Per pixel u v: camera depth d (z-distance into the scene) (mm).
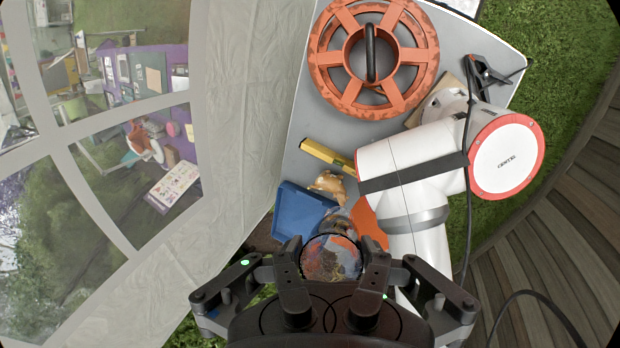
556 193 517
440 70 276
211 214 496
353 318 51
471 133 155
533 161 118
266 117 585
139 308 274
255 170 678
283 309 55
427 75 242
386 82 277
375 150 240
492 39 194
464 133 156
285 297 61
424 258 183
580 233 307
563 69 346
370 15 274
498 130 128
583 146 355
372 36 218
